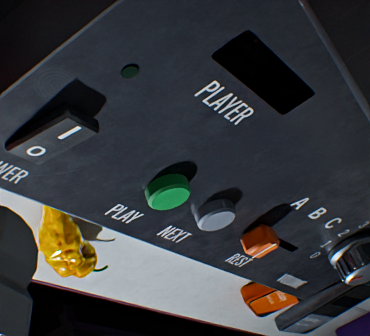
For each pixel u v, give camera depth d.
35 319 2.759
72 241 0.388
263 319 0.669
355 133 0.323
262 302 0.584
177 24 0.227
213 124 0.280
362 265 0.418
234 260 0.397
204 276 0.538
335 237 0.417
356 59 0.162
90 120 0.246
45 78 0.228
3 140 0.246
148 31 0.225
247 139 0.297
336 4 0.169
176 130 0.275
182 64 0.244
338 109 0.301
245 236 0.367
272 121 0.292
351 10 0.166
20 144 0.245
